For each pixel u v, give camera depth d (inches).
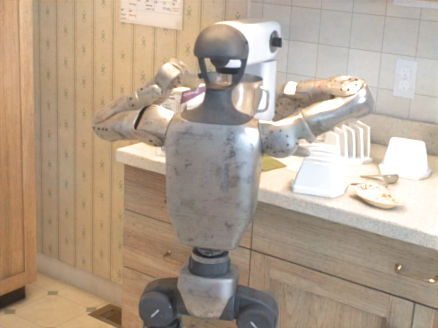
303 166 74.27
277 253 77.88
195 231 67.22
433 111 89.87
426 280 67.34
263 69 94.09
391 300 71.29
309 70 98.44
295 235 76.15
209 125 64.46
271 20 94.38
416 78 90.29
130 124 68.28
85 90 123.17
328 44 96.13
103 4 117.23
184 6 108.28
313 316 77.19
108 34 117.85
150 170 84.05
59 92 126.83
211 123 64.44
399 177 81.27
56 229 134.15
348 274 73.46
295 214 75.66
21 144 117.83
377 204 71.36
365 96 63.57
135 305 91.63
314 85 67.26
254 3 101.28
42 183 133.92
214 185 65.47
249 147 64.26
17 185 119.00
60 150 129.50
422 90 90.15
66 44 123.65
